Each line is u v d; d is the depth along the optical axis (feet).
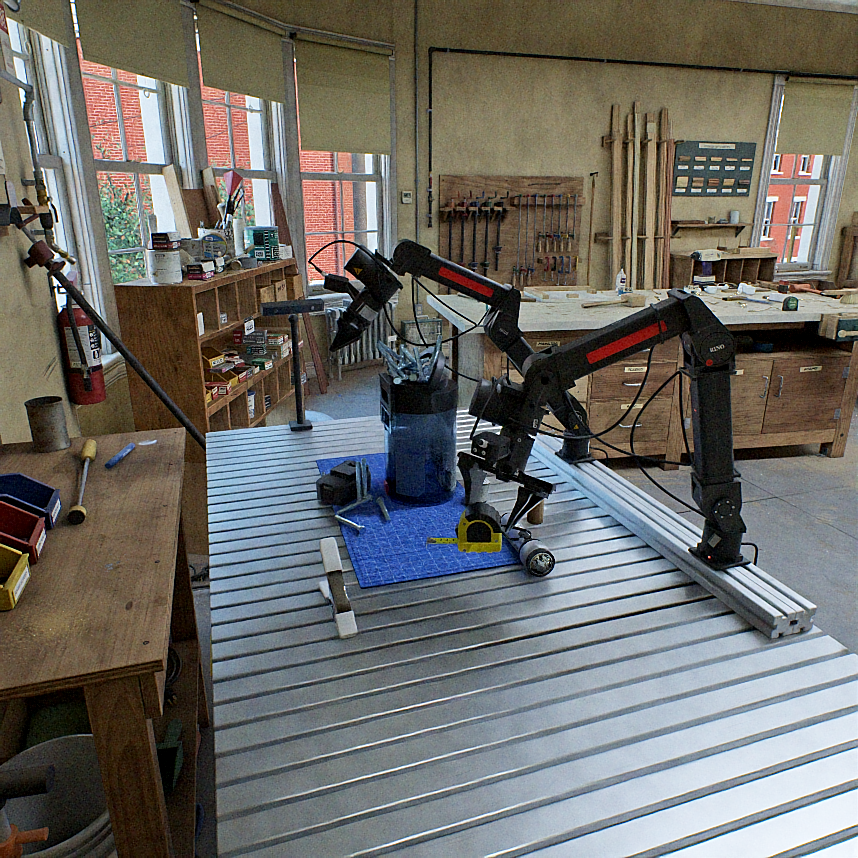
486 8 17.875
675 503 10.695
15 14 8.240
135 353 8.309
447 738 2.635
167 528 3.765
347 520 4.299
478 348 11.431
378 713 2.762
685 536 3.930
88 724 4.479
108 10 10.526
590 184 20.318
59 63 9.755
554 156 19.704
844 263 23.713
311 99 16.121
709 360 3.210
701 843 2.207
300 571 3.809
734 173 21.661
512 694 2.868
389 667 3.059
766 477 11.689
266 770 2.491
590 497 4.700
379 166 18.440
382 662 3.065
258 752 2.568
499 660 3.078
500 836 2.231
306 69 15.859
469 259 19.819
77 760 3.820
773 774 2.476
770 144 21.700
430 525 4.315
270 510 4.550
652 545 4.058
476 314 11.021
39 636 2.840
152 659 2.699
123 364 11.572
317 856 2.163
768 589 3.399
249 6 14.248
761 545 9.407
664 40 19.634
